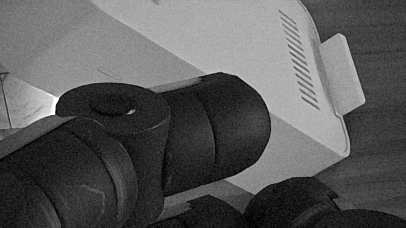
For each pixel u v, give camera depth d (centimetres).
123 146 14.8
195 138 15.9
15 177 13.0
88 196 13.8
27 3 24.0
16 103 166.9
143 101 15.9
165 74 25.9
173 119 15.8
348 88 33.1
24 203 12.4
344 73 33.5
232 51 28.4
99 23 23.6
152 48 24.8
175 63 25.5
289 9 34.6
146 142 15.0
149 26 24.9
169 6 26.5
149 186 15.5
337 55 34.1
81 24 23.5
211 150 16.2
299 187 19.1
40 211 12.9
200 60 26.3
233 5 30.4
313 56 34.1
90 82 25.6
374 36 38.8
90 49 24.4
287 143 30.0
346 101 32.9
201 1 28.5
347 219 18.0
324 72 34.0
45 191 13.2
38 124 14.8
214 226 18.0
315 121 30.9
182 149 15.8
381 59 40.2
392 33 38.8
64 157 13.8
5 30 24.5
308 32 35.0
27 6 24.0
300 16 35.2
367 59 40.1
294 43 33.2
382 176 49.0
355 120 44.0
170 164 15.7
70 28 23.6
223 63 27.4
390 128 45.1
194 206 18.5
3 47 24.5
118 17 23.7
